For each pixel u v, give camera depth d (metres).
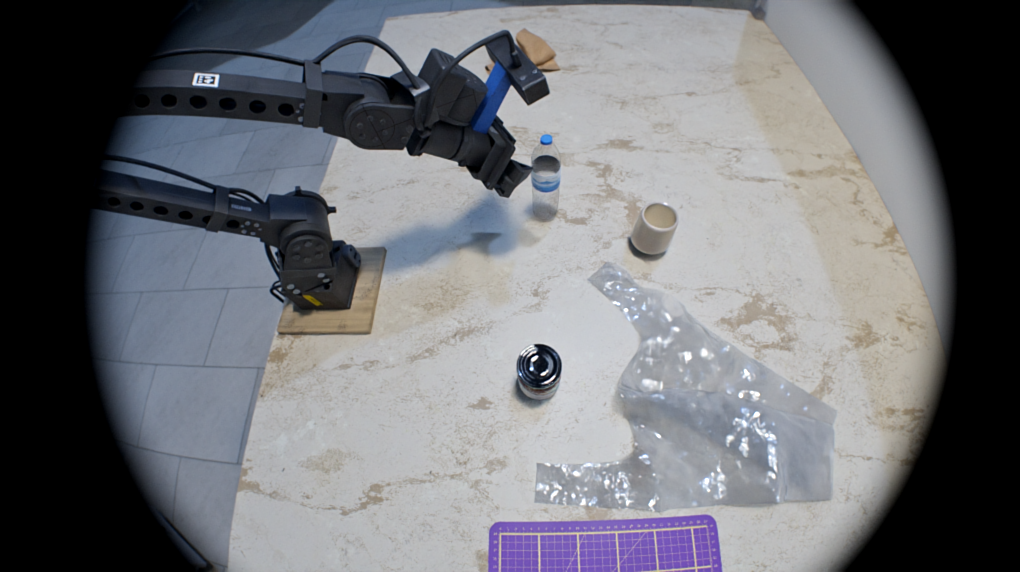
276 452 0.526
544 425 0.534
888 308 0.588
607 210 0.712
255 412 0.556
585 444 0.519
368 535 0.472
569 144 0.801
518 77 0.413
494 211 0.723
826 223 0.678
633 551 0.449
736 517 0.461
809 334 0.576
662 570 0.436
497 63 0.441
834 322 0.583
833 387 0.533
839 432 0.501
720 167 0.754
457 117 0.436
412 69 0.968
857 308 0.592
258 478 0.508
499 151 0.492
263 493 0.498
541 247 0.679
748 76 0.905
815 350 0.563
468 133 0.475
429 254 0.682
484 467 0.511
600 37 1.006
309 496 0.497
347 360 0.593
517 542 0.462
